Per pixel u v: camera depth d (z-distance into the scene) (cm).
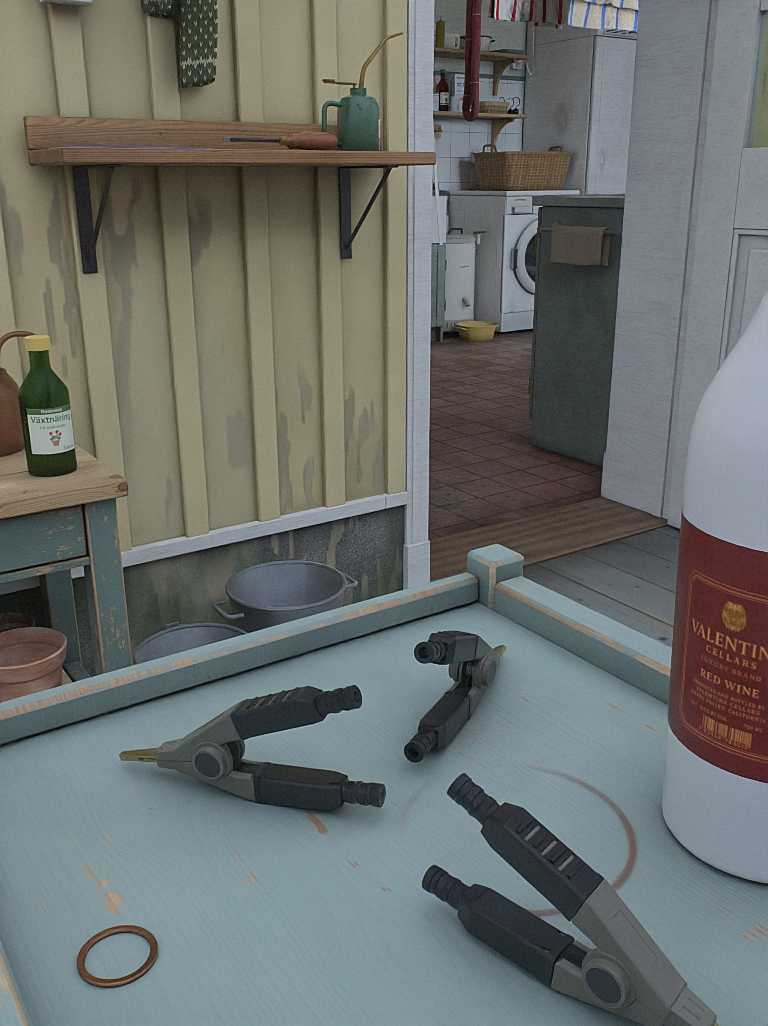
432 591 58.1
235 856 37.9
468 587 59.5
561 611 55.0
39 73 148.3
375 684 50.8
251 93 166.3
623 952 29.1
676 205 248.1
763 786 34.5
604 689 50.1
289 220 178.4
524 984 31.8
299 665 52.8
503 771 43.2
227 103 166.0
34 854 38.1
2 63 145.2
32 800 41.4
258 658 52.0
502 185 579.1
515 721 47.2
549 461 327.7
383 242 191.0
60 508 131.5
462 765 43.7
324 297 185.1
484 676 47.8
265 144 168.8
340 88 177.0
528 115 624.2
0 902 35.5
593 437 321.6
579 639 53.4
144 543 179.6
